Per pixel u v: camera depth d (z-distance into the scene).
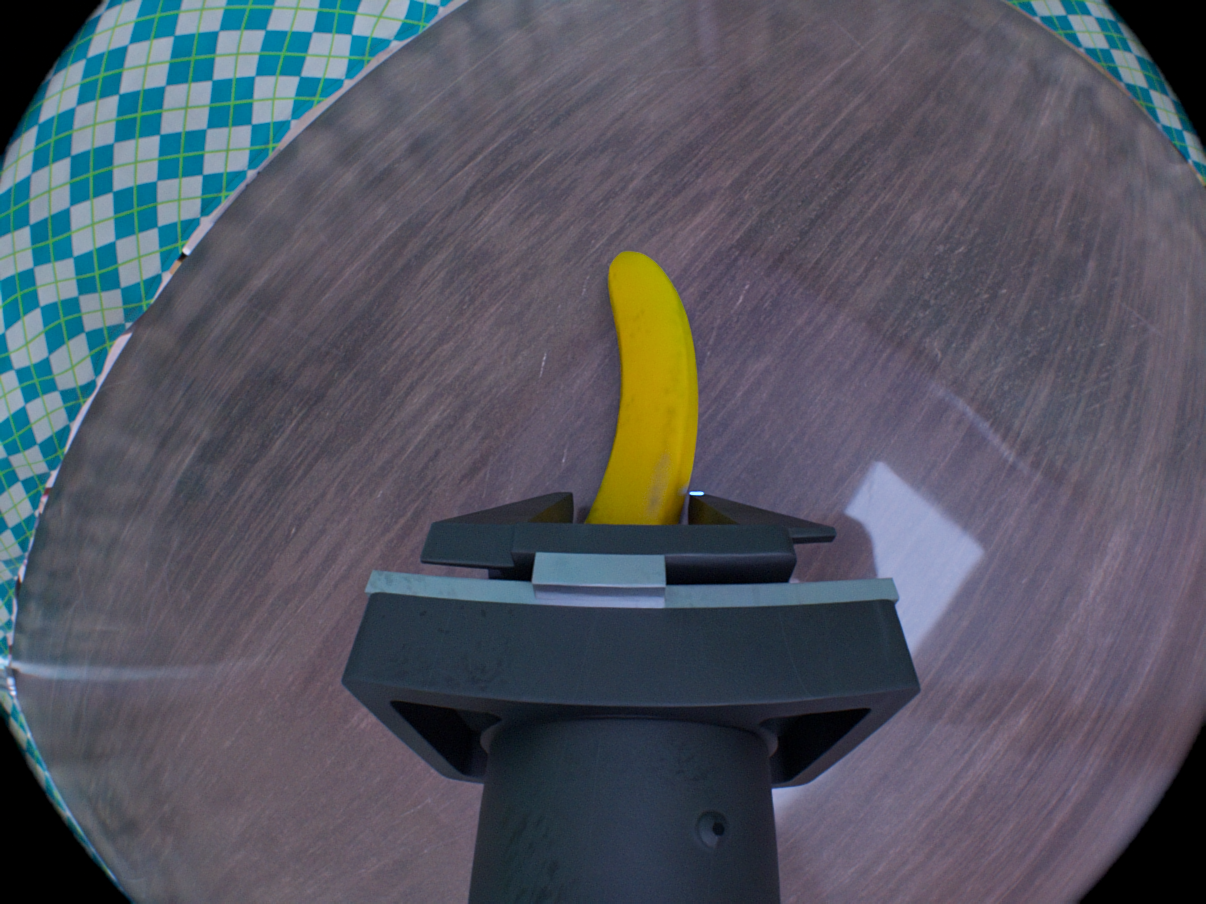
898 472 0.196
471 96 0.298
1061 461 0.183
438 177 0.279
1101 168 0.216
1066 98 0.235
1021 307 0.204
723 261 0.234
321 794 0.194
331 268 0.274
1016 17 0.265
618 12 0.305
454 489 0.224
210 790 0.200
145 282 0.297
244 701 0.212
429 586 0.090
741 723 0.078
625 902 0.053
